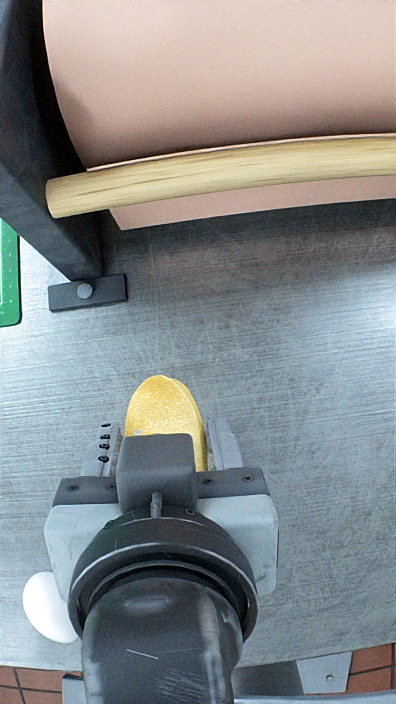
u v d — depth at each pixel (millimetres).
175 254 386
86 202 263
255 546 167
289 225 381
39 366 385
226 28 219
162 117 256
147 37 221
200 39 222
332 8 210
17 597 364
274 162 252
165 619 119
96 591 146
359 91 244
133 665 109
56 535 163
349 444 357
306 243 378
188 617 119
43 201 259
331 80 238
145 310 383
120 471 164
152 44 223
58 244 311
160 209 334
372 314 367
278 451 361
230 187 262
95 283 383
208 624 116
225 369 372
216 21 217
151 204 325
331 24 215
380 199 378
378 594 341
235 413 367
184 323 379
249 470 195
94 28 218
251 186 264
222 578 146
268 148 254
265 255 380
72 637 328
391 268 370
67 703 369
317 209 381
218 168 254
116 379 378
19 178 229
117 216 336
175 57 228
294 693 622
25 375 385
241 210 349
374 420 357
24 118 233
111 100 244
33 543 368
